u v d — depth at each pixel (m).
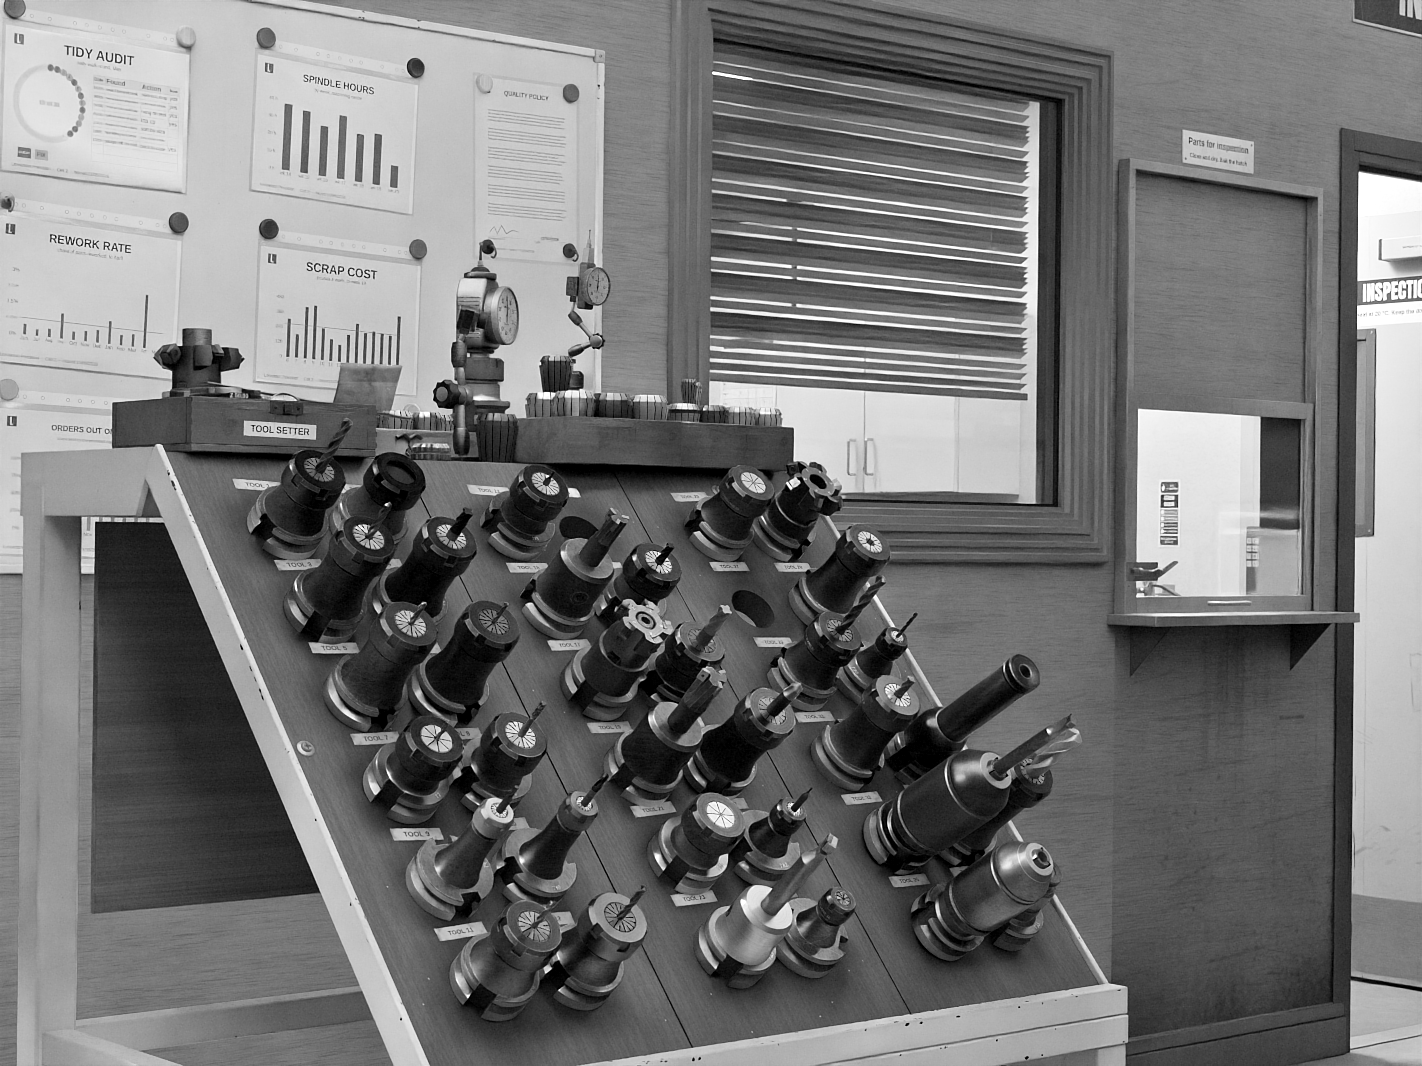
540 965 1.885
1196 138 5.493
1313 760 5.770
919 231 5.168
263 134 4.012
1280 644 5.691
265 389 4.018
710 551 2.442
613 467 2.467
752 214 4.877
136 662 2.368
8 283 3.739
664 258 4.550
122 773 2.359
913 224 5.157
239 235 3.987
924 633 4.973
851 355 5.064
